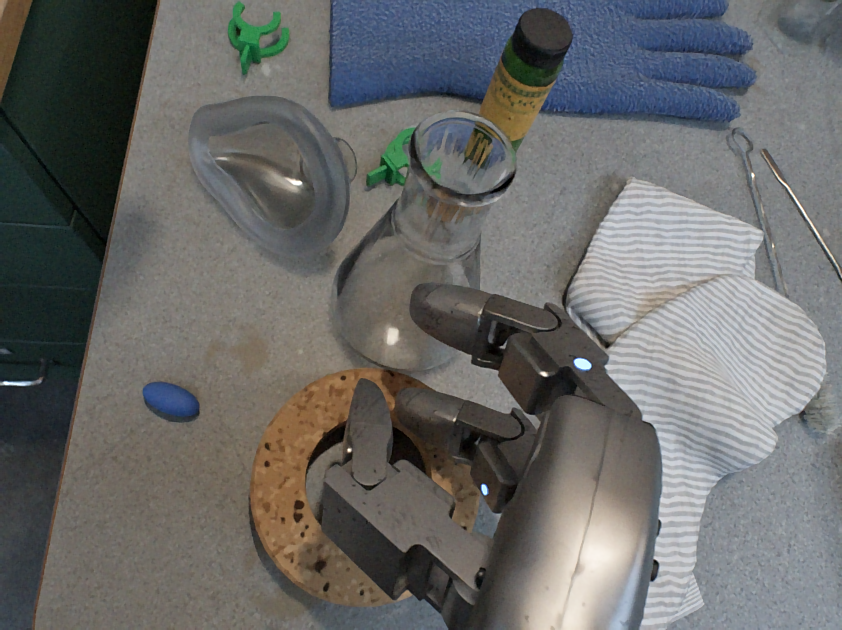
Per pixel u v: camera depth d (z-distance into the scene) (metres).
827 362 0.365
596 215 0.373
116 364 0.288
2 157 0.347
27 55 0.356
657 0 0.432
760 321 0.356
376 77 0.365
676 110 0.401
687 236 0.366
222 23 0.373
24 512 0.894
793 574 0.313
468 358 0.323
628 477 0.147
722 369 0.328
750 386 0.344
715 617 0.298
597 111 0.395
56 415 0.950
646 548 0.136
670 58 0.414
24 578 0.864
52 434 0.939
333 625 0.266
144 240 0.313
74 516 0.262
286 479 0.256
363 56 0.368
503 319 0.204
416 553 0.158
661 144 0.404
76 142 0.429
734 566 0.309
